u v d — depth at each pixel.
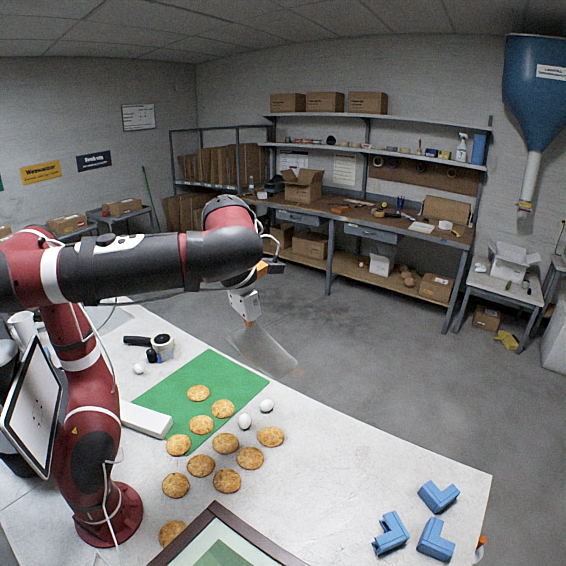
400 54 2.637
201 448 0.945
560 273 2.272
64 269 0.393
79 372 0.649
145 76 3.582
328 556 0.644
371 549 0.652
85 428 0.564
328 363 2.466
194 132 4.583
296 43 3.181
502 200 2.664
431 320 2.972
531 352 2.445
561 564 0.944
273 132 3.597
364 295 3.417
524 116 1.898
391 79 2.808
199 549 0.620
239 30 2.680
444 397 2.084
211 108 4.296
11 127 2.521
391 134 3.071
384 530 0.692
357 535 0.690
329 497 0.798
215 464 0.895
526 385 2.095
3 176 2.619
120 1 1.671
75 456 0.530
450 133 2.713
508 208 2.655
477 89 2.380
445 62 2.434
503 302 3.017
